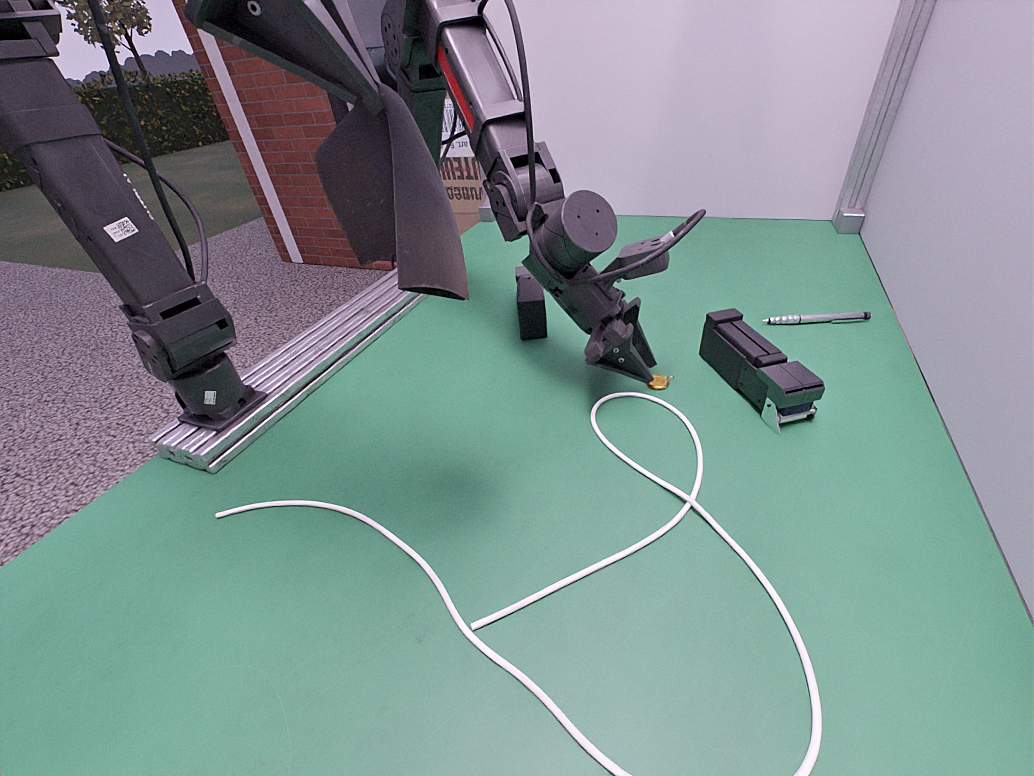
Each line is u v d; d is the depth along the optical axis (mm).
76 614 381
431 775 274
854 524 382
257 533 431
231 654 343
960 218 504
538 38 938
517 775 271
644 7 848
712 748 273
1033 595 315
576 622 339
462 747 284
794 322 631
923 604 327
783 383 455
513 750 280
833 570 352
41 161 355
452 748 284
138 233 409
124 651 352
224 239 3795
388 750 286
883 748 265
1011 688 283
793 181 922
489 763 276
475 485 454
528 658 322
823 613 328
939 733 269
